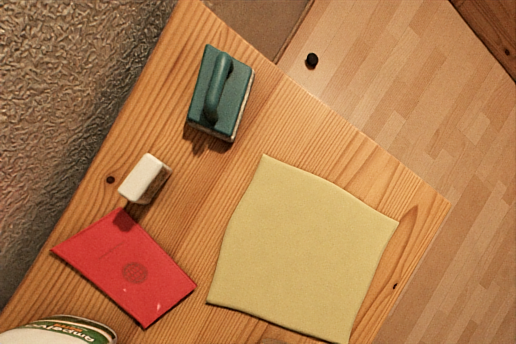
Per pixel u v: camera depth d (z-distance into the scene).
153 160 0.378
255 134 0.463
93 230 0.405
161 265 0.447
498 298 1.747
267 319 0.535
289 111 0.473
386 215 0.579
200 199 0.456
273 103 0.461
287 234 0.516
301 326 0.562
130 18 0.371
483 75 1.401
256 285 0.516
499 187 1.582
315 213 0.526
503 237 1.664
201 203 0.458
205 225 0.467
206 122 0.411
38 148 0.347
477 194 1.543
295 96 0.471
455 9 1.277
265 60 0.443
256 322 0.534
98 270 0.417
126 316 0.452
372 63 1.206
